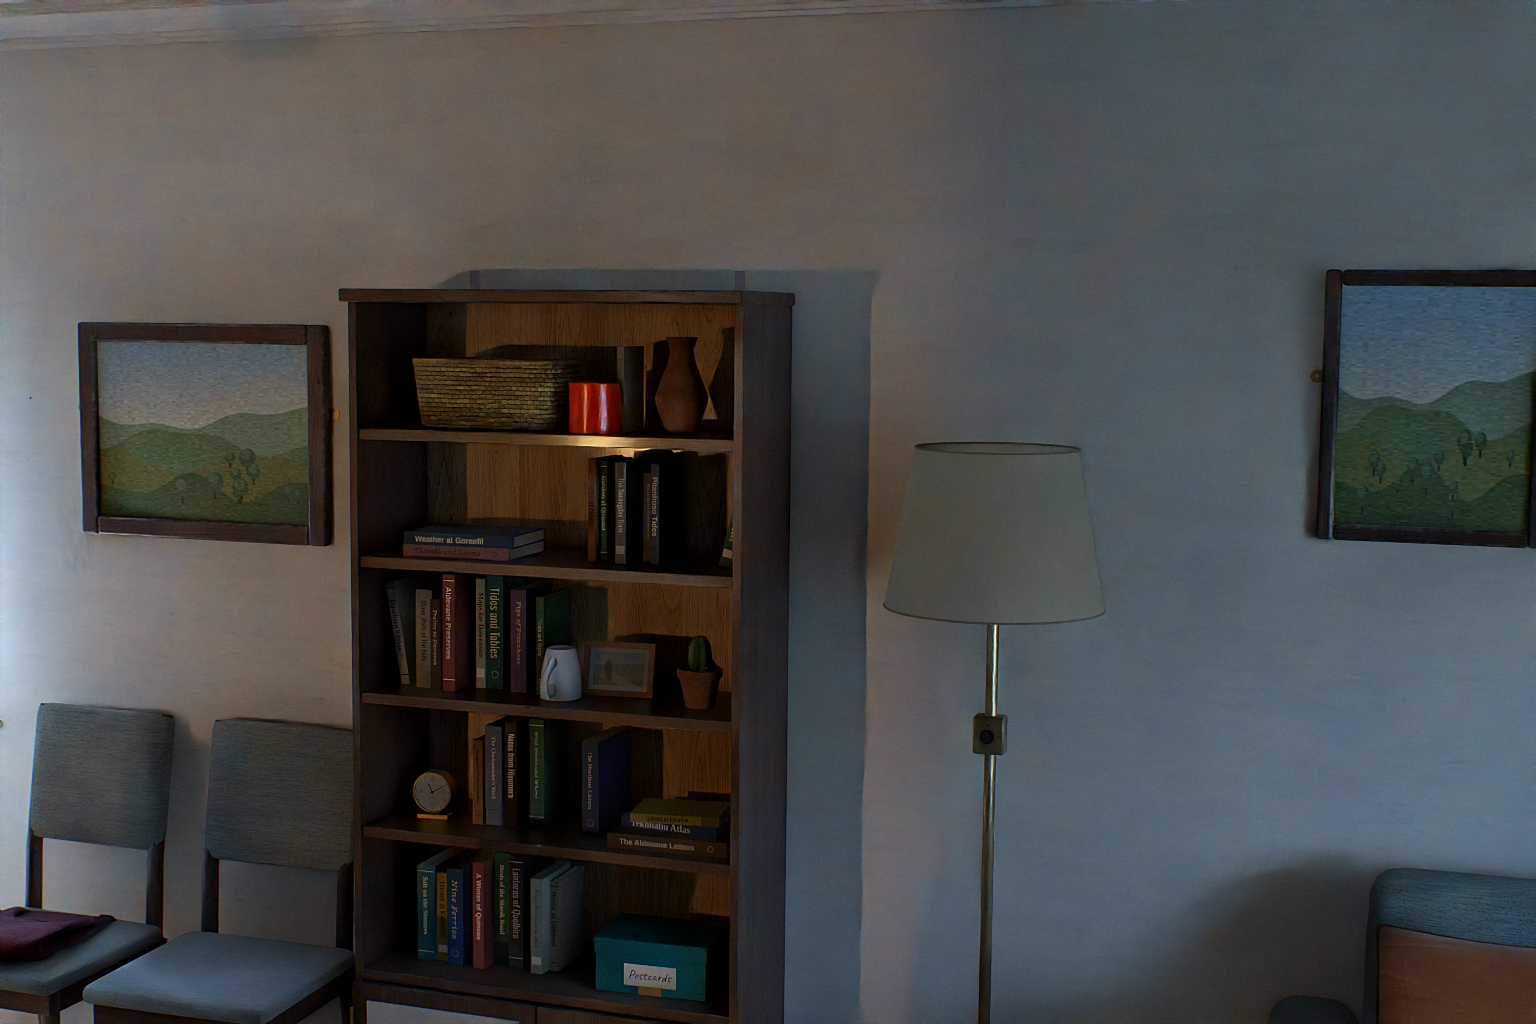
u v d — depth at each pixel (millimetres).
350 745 4247
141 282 4387
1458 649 3548
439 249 4139
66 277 4451
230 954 4163
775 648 3860
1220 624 3683
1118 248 3681
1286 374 3603
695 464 3963
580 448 4042
